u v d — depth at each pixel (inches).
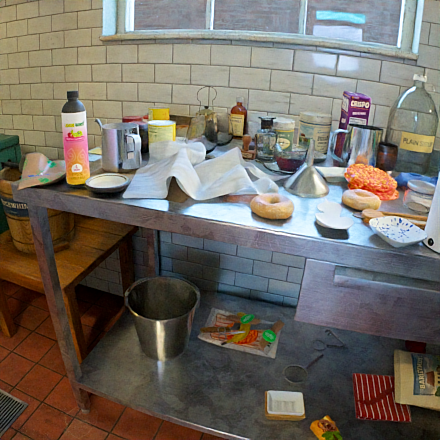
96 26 52.04
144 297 51.28
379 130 35.32
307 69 46.33
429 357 44.36
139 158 35.18
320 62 45.45
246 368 47.77
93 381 43.51
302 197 30.97
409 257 22.79
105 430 44.63
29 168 32.80
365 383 44.64
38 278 46.48
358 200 28.65
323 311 26.66
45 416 45.01
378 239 24.32
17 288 72.11
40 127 62.75
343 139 39.94
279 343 52.54
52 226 51.74
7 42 57.66
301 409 39.60
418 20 40.81
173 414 40.13
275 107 49.68
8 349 55.91
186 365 47.71
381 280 23.12
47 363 54.49
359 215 28.05
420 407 40.68
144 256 67.02
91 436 43.33
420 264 22.72
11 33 56.68
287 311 59.62
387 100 44.74
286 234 24.84
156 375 45.64
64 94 58.53
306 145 44.32
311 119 42.80
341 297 25.75
